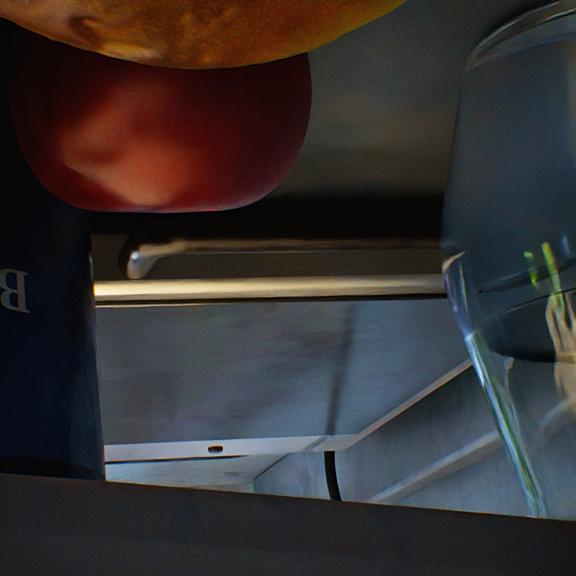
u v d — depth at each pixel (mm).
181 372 691
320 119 525
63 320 419
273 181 390
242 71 370
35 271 413
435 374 740
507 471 840
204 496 104
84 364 426
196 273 578
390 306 615
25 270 410
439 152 565
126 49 309
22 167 417
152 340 633
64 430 410
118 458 888
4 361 397
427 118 533
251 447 892
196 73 366
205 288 580
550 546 103
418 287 601
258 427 827
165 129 366
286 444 893
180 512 102
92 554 98
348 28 313
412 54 482
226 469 1170
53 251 421
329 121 528
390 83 502
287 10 304
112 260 572
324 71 488
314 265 589
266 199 598
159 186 373
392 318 633
